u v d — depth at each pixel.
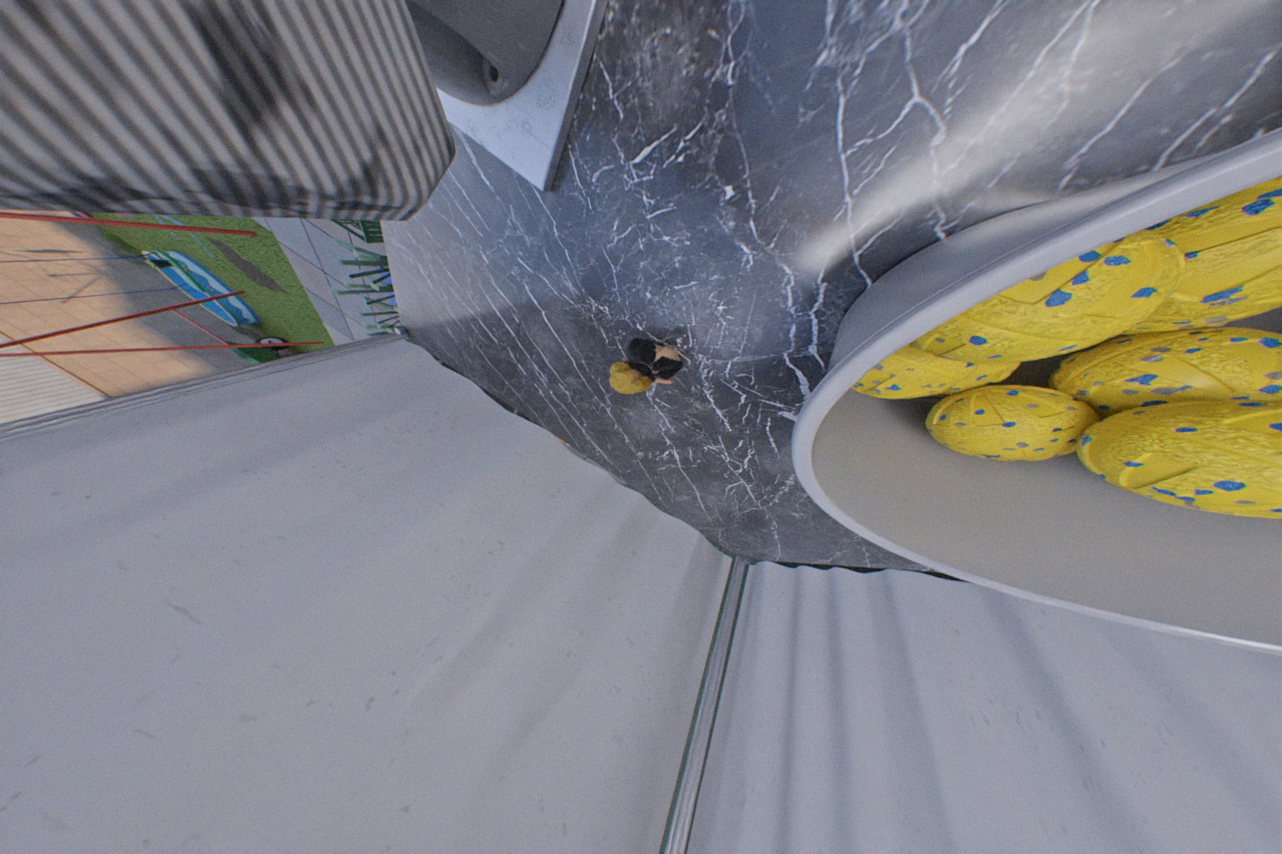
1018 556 0.172
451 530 0.553
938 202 0.210
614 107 0.249
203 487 0.438
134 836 0.285
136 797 0.294
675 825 0.449
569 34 0.220
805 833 0.379
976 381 0.218
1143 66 0.149
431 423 0.664
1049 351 0.127
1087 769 0.295
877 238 0.237
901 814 0.349
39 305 3.480
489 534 0.593
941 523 0.193
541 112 0.263
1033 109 0.170
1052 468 0.208
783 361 0.348
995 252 0.109
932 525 0.192
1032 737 0.336
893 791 0.366
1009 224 0.138
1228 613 0.130
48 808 0.274
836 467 0.198
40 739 0.294
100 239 4.169
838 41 0.181
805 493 0.503
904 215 0.221
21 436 0.379
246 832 0.315
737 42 0.198
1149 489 0.150
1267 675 0.282
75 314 3.583
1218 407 0.138
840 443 0.220
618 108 0.249
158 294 4.112
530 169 0.302
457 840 0.366
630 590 0.656
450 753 0.407
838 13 0.175
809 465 0.160
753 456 0.493
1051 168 0.181
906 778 0.365
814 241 0.256
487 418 0.755
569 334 0.475
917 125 0.191
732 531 0.729
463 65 0.239
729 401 0.429
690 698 0.594
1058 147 0.175
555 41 0.226
